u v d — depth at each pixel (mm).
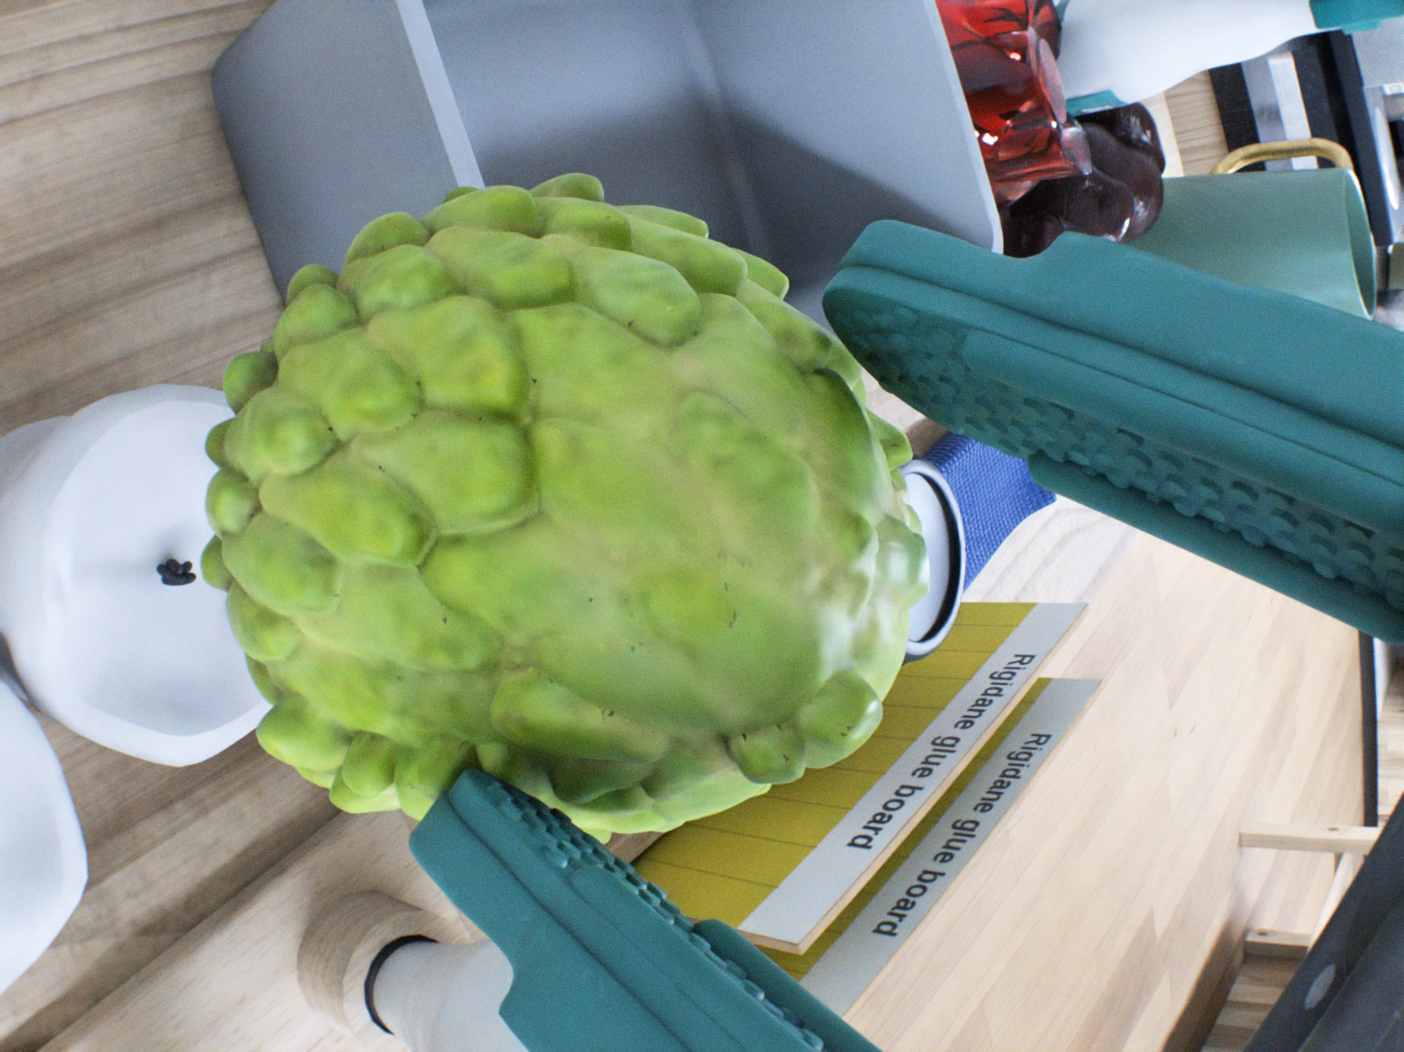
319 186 261
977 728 354
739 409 123
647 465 118
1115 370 102
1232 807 3702
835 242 425
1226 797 3642
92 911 248
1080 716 405
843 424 130
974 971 2319
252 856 285
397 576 126
